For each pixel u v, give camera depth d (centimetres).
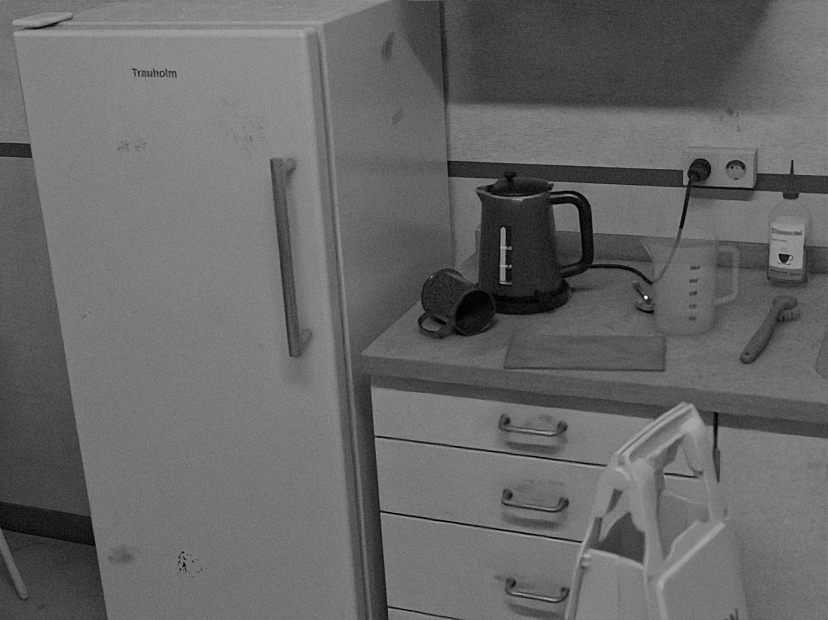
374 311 241.9
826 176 244.3
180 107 221.7
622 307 238.6
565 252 267.8
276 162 211.2
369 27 229.9
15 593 330.4
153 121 224.8
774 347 216.8
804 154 244.6
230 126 219.2
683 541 179.7
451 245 279.5
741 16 240.5
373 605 252.8
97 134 230.2
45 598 327.3
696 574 180.9
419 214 258.0
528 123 263.5
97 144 231.0
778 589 212.5
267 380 234.3
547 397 216.8
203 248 229.8
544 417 218.4
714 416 207.0
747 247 252.8
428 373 220.9
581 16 251.9
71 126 231.8
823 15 234.9
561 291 242.7
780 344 217.8
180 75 219.5
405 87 246.6
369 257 237.9
